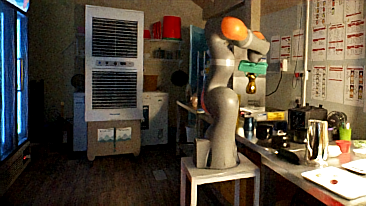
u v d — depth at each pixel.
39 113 5.287
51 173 3.504
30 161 3.893
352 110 2.379
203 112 3.349
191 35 4.818
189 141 4.153
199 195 3.051
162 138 4.793
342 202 1.142
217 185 2.781
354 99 2.358
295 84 3.109
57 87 5.586
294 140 2.052
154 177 3.509
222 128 1.670
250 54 2.093
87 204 2.770
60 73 5.595
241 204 2.254
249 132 2.331
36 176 3.396
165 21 5.235
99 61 3.737
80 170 3.634
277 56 3.444
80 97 4.219
